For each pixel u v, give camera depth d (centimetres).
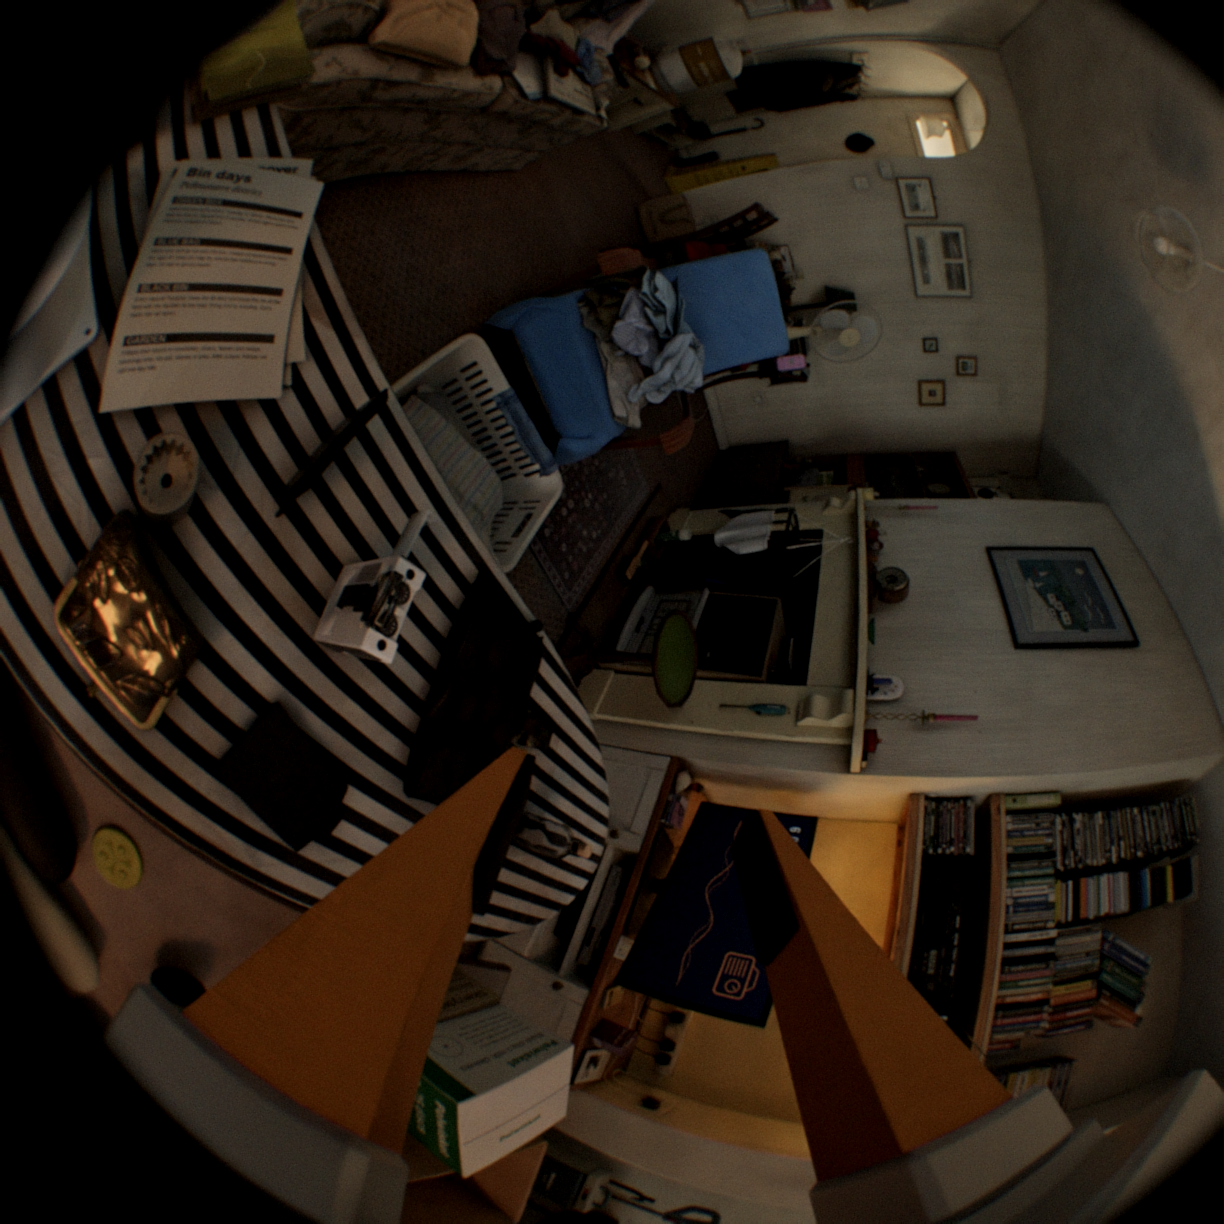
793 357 200.6
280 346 16.6
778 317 155.3
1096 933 64.9
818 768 127.0
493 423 112.1
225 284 10.3
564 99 62.5
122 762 7.4
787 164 245.5
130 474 8.4
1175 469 98.7
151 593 9.8
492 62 35.9
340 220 55.7
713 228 153.6
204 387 11.9
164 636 10.8
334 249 58.5
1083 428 179.0
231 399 14.2
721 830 134.4
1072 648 122.0
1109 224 78.8
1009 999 64.5
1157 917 66.3
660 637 133.5
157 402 8.8
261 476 18.3
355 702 26.3
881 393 272.3
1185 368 73.6
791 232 207.1
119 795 7.6
